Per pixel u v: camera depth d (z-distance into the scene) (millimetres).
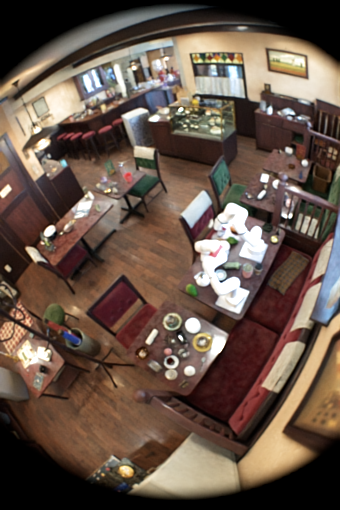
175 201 3493
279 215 2017
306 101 2766
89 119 4294
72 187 3580
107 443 1629
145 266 2893
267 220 2723
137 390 963
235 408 1452
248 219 2208
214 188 2568
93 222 2602
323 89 2425
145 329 1749
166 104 5905
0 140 2040
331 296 972
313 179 2489
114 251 3131
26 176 2708
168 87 4995
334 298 908
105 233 3374
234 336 1797
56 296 2860
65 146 5262
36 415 1817
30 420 1758
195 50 3152
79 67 3338
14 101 2636
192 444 825
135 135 4424
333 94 2362
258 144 3884
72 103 5015
